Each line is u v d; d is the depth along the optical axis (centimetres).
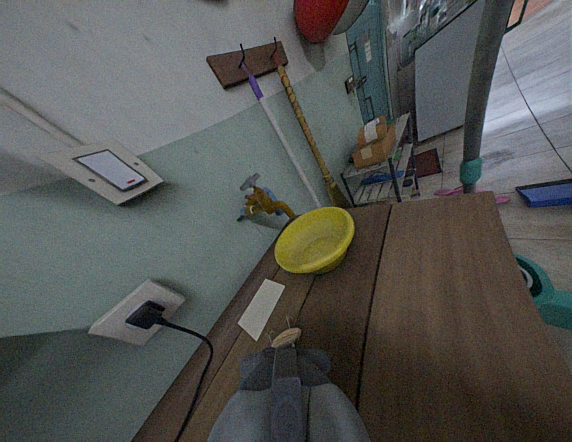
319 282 32.4
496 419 15.3
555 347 16.5
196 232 39.8
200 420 27.4
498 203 106.2
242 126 50.6
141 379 33.3
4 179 25.8
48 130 27.1
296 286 35.0
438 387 17.1
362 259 30.9
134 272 32.4
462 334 18.6
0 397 25.9
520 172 116.4
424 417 16.5
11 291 25.7
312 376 12.3
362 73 129.5
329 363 15.5
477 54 35.8
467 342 18.1
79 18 31.6
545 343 16.7
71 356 28.5
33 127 27.4
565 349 65.6
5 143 26.1
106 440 31.3
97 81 31.6
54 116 28.5
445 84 170.7
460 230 26.0
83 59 31.0
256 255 51.8
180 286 37.2
